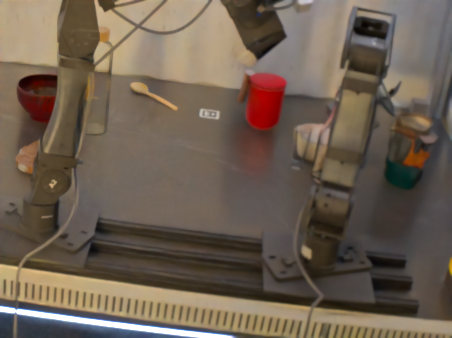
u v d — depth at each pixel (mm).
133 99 2131
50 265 1459
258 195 1708
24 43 2315
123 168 1801
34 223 1491
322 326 1344
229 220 1618
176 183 1747
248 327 1372
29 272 1453
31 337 2630
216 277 1412
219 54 2205
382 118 2069
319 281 1390
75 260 1440
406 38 2068
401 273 1452
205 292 1405
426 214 1642
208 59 2224
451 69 2021
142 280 1430
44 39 2305
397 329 1311
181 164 1824
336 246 1388
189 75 2232
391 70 2112
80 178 1756
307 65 2165
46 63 2331
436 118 2078
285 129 1997
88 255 1501
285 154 1878
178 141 1924
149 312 1405
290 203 1680
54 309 2716
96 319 2700
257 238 1524
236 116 2057
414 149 1700
